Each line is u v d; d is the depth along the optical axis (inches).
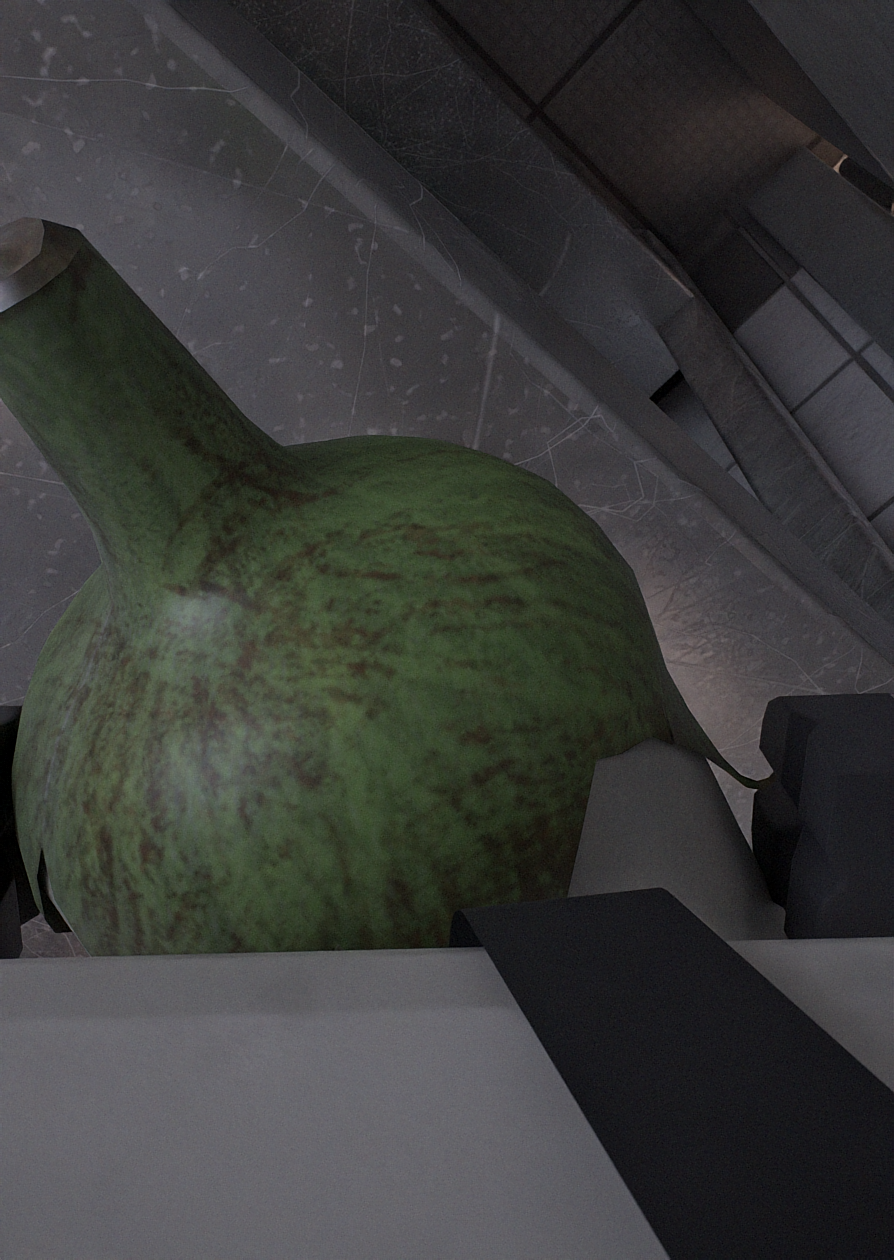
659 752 3.42
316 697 2.86
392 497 3.21
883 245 35.02
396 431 7.88
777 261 39.67
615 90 40.53
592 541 3.40
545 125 40.92
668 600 8.87
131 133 6.70
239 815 2.83
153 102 6.62
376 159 7.85
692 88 40.75
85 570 8.22
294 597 2.98
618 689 3.15
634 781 3.26
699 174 42.39
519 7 38.80
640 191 42.51
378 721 2.84
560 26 39.24
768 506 28.10
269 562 3.03
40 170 6.75
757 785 3.96
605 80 40.32
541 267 35.61
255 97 6.69
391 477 3.29
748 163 42.36
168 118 6.67
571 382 7.85
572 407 7.92
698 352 34.47
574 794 3.00
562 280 35.90
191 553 2.99
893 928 3.63
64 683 3.23
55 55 6.44
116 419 2.80
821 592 9.40
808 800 3.68
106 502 2.93
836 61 24.42
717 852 3.65
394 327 7.48
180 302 7.26
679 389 39.85
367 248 7.19
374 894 2.84
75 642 3.28
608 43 39.68
